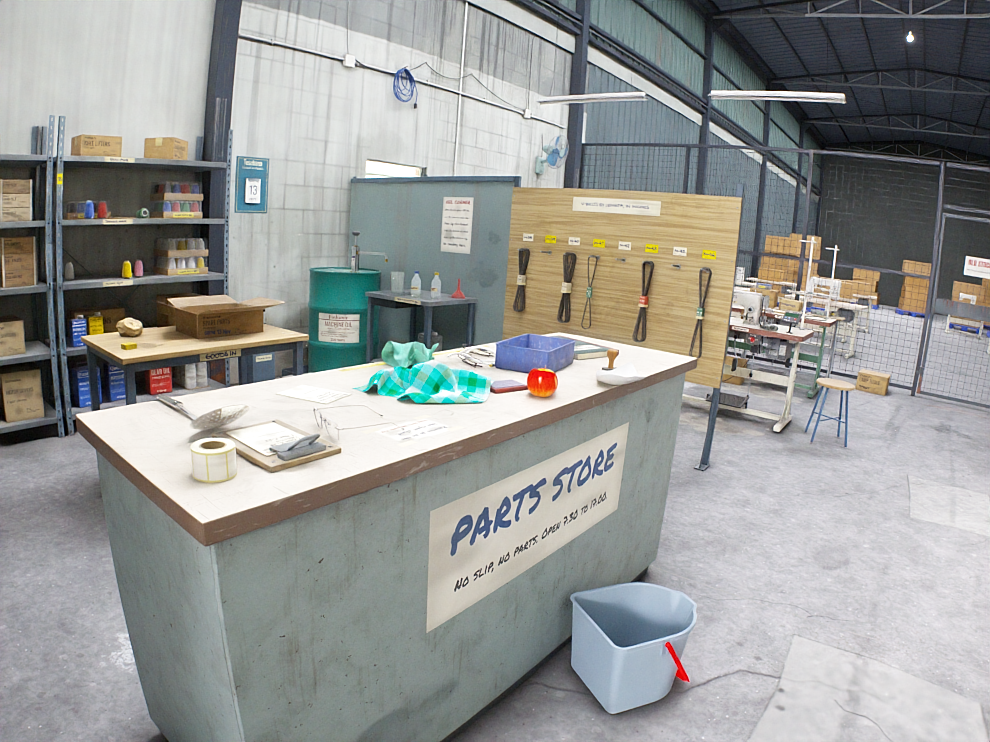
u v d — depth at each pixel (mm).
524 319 4380
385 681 1217
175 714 1177
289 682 1003
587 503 1808
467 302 4512
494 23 6374
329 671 1079
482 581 1436
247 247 4681
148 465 955
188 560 923
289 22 4475
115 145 3322
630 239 3801
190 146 4105
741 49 13033
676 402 2257
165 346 2407
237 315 2725
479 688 1531
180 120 3990
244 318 2757
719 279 3490
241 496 887
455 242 4701
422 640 1293
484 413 1402
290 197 4899
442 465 1236
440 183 4714
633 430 1977
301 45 4622
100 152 3250
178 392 4006
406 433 1230
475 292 4649
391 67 5416
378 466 1054
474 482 1334
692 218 3535
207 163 3763
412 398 1430
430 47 5733
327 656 1069
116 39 3444
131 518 1084
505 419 1369
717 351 3558
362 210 5299
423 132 5917
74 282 3284
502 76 6666
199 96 4057
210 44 4007
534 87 7164
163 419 1185
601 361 2078
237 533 842
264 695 960
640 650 1588
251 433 1113
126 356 2189
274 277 4939
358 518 1076
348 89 5102
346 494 1002
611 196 3836
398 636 1225
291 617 986
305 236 5100
